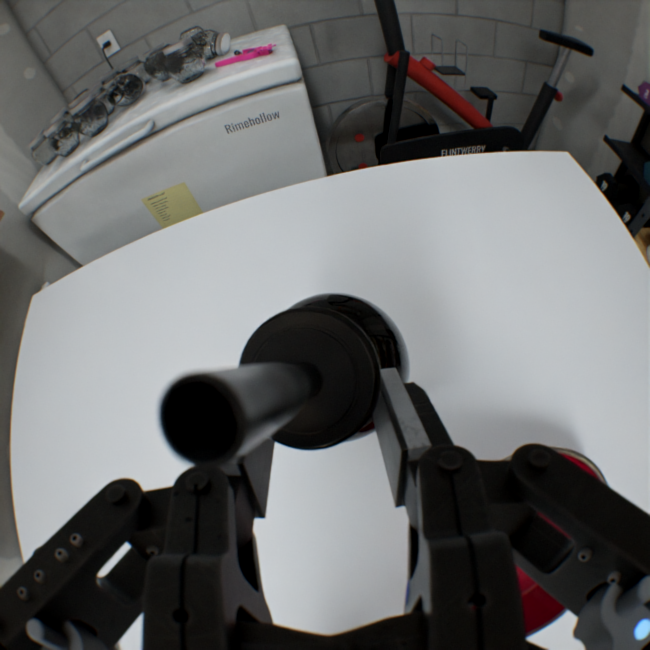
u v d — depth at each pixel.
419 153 1.010
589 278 0.320
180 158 0.652
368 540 0.256
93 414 0.368
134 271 0.469
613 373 0.263
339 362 0.064
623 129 0.644
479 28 0.758
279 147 0.688
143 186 0.695
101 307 0.453
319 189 0.461
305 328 0.066
